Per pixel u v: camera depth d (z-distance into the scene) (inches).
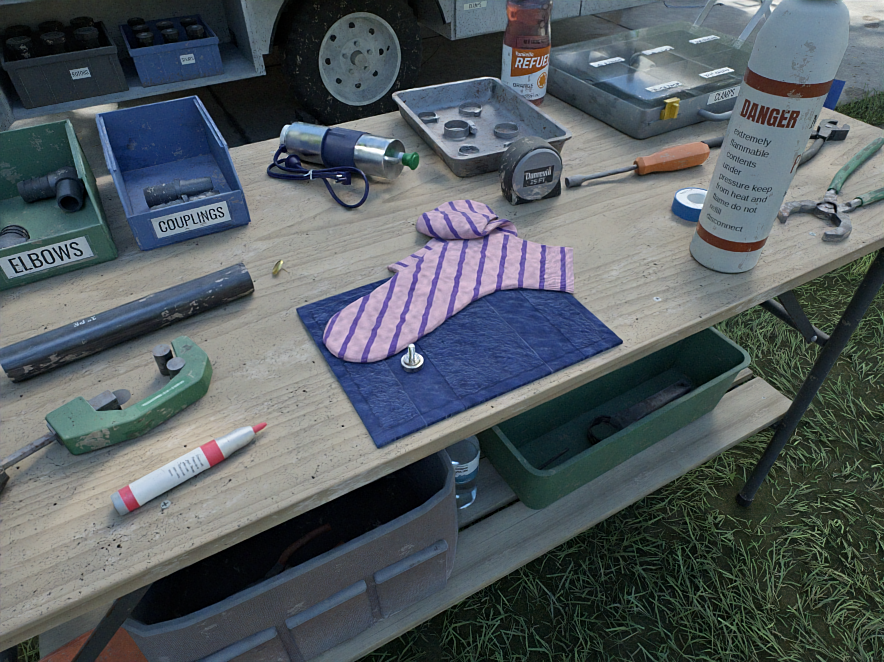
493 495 38.66
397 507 37.72
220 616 25.07
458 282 23.98
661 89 33.86
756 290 24.34
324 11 89.21
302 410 19.86
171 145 32.28
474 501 38.35
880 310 68.00
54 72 77.97
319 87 95.57
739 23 149.26
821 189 30.31
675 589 44.69
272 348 22.07
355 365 21.15
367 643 32.05
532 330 22.43
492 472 39.95
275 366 21.38
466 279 24.16
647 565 46.08
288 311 23.62
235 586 34.08
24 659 41.31
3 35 83.19
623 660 41.10
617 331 22.59
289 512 17.46
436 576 31.66
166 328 22.94
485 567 35.11
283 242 27.20
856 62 127.88
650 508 49.69
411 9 96.36
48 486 17.78
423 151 33.85
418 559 29.60
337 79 98.72
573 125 36.25
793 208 28.33
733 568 45.33
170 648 25.28
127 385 20.76
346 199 29.99
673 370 46.44
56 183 29.11
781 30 19.43
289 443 18.87
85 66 79.28
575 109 38.03
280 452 18.62
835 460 53.05
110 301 24.18
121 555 16.16
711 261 25.05
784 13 19.35
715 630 42.27
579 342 21.93
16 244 24.78
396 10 94.31
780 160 21.61
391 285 24.05
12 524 16.87
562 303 23.58
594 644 41.88
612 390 43.55
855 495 50.43
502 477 39.66
